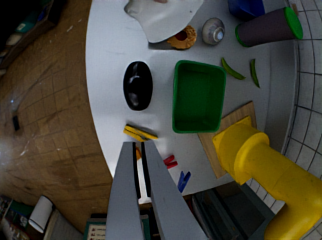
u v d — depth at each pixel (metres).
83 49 0.627
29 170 0.747
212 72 0.220
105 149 0.241
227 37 0.209
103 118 0.214
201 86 0.245
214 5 0.164
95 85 0.183
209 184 0.380
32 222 0.454
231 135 0.273
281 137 0.290
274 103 0.295
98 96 0.194
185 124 0.253
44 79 0.553
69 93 0.740
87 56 0.152
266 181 0.183
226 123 0.291
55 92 0.670
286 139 0.279
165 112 0.249
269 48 0.241
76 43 0.567
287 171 0.152
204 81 0.242
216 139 0.295
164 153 0.287
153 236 1.204
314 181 0.107
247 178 0.293
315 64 0.141
